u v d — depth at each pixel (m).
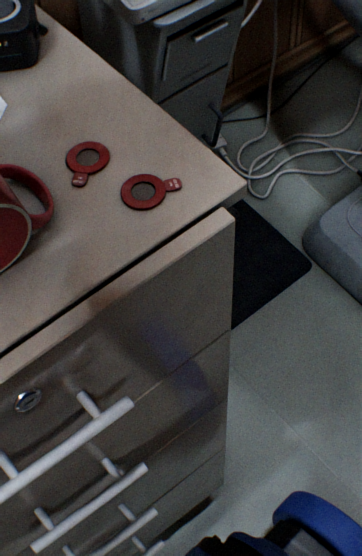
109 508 0.913
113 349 0.643
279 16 1.655
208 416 0.923
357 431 1.319
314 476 1.276
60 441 0.693
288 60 1.786
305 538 1.010
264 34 1.666
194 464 1.020
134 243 0.620
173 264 0.615
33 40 0.721
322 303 1.461
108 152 0.670
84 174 0.657
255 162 1.636
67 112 0.703
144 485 0.940
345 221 1.484
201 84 1.170
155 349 0.698
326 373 1.382
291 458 1.295
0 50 0.712
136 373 0.705
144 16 0.931
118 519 0.966
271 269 1.492
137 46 1.057
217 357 0.813
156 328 0.671
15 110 0.707
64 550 0.898
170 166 0.663
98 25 1.116
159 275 0.612
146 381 0.731
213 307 0.721
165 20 0.949
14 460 0.656
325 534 1.025
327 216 1.491
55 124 0.695
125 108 0.703
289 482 1.272
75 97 0.714
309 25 1.756
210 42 1.078
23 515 0.752
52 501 0.778
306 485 1.268
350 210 1.499
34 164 0.669
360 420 1.330
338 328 1.431
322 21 1.780
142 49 1.050
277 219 1.571
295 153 1.668
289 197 1.601
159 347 0.700
